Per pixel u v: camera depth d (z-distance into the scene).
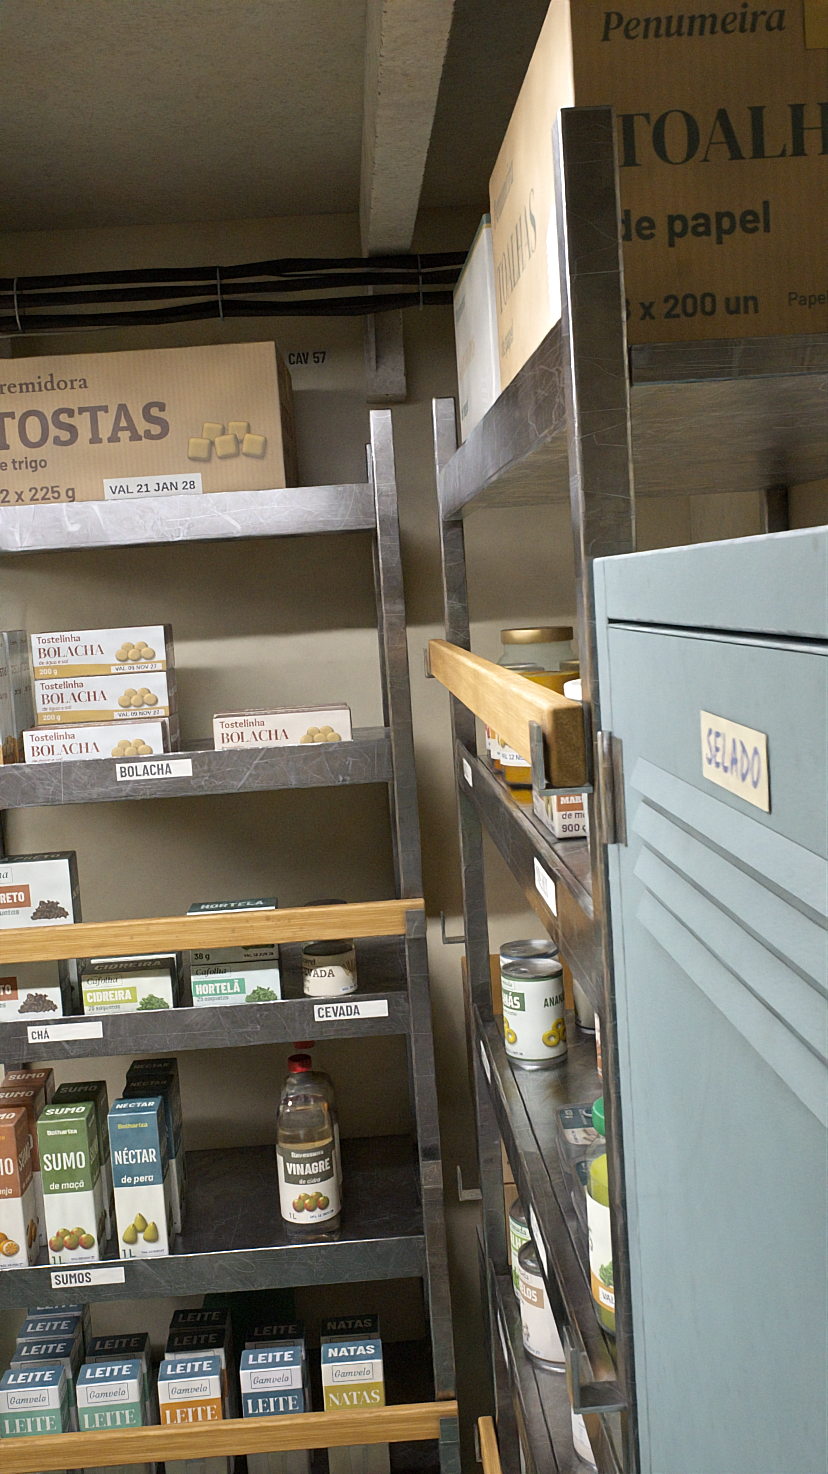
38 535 1.863
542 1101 1.564
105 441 1.882
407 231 1.867
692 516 2.323
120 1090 2.398
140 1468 2.031
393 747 1.905
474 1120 2.369
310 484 2.311
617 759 0.676
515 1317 1.789
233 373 1.875
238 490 1.891
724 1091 0.518
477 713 1.177
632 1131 0.714
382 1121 2.420
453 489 1.585
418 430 2.309
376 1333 2.103
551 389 0.827
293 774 1.906
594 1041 1.755
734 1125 0.507
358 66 1.647
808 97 0.861
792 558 0.395
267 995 1.964
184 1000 2.059
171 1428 1.970
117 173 1.990
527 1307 1.684
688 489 1.698
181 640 2.329
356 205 2.236
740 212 0.867
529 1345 1.689
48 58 1.562
